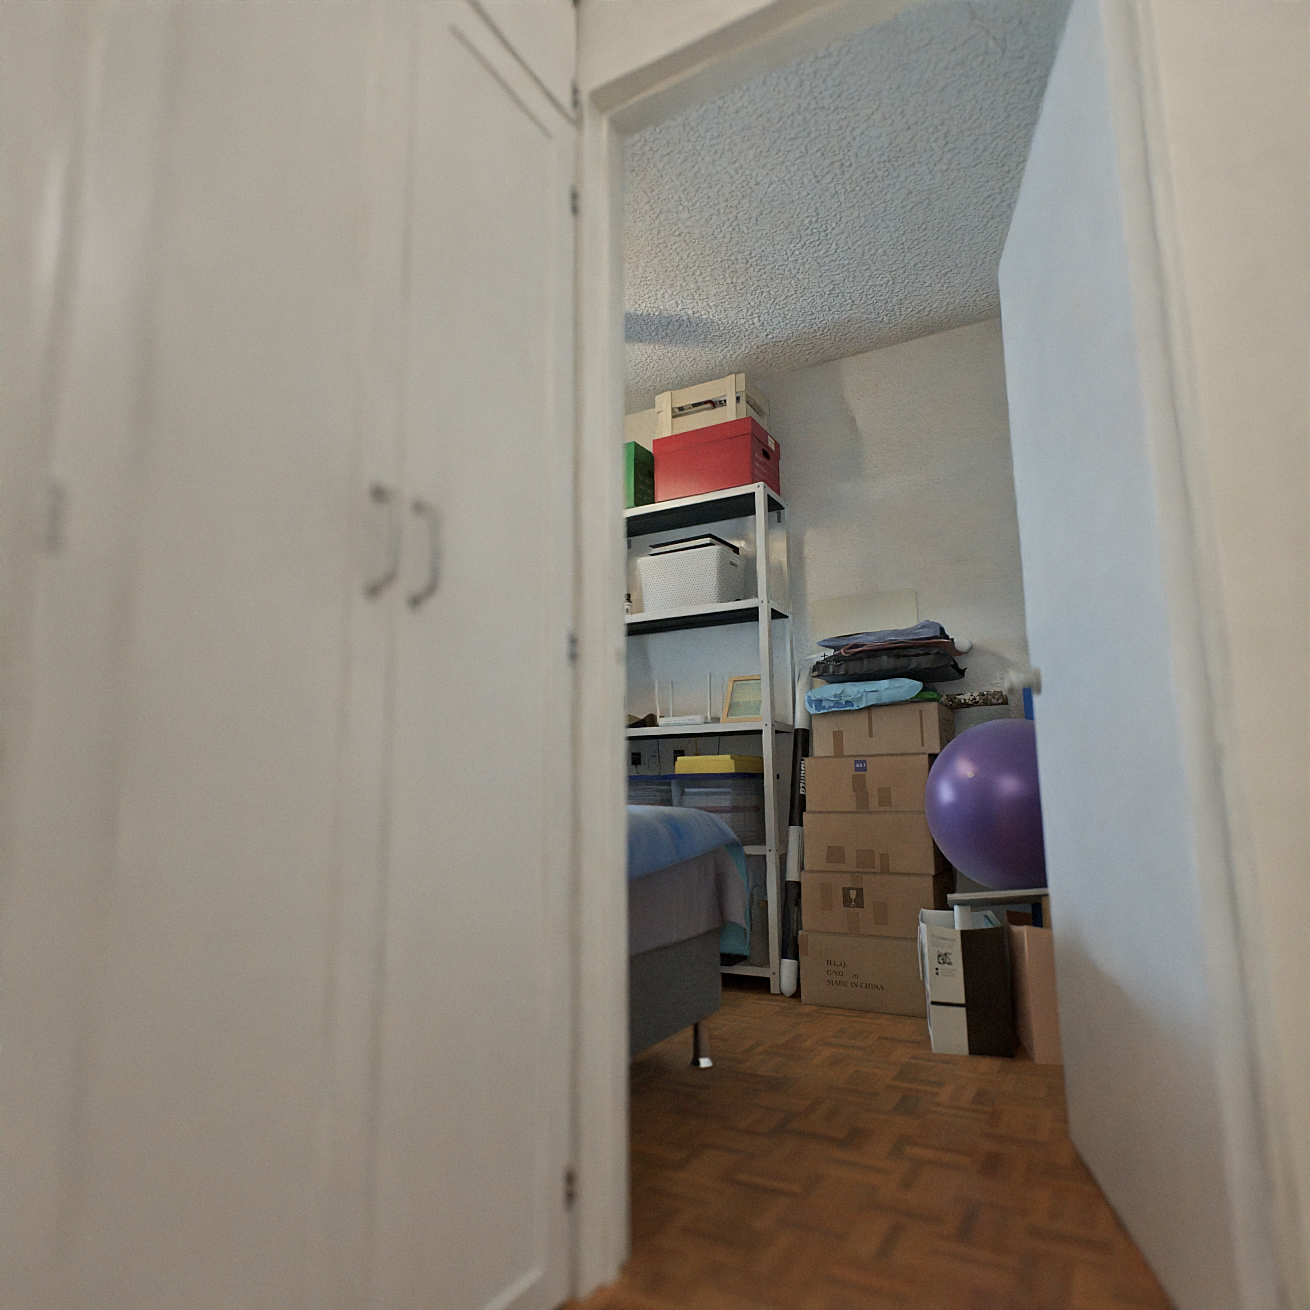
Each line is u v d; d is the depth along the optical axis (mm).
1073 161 1422
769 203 2718
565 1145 1256
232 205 908
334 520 991
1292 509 953
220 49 912
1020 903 2666
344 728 968
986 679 3224
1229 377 997
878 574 3486
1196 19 1072
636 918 1970
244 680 871
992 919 2700
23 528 716
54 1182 677
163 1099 764
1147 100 1130
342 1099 921
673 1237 1420
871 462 3566
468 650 1176
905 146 2485
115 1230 720
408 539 1082
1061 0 2031
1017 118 2386
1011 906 2726
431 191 1180
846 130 2422
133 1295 728
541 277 1417
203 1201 787
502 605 1250
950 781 2582
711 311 3323
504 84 1364
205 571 844
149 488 802
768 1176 1643
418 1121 1023
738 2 1423
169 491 819
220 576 858
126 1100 736
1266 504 966
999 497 3291
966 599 3300
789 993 3071
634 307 3290
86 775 724
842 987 2917
